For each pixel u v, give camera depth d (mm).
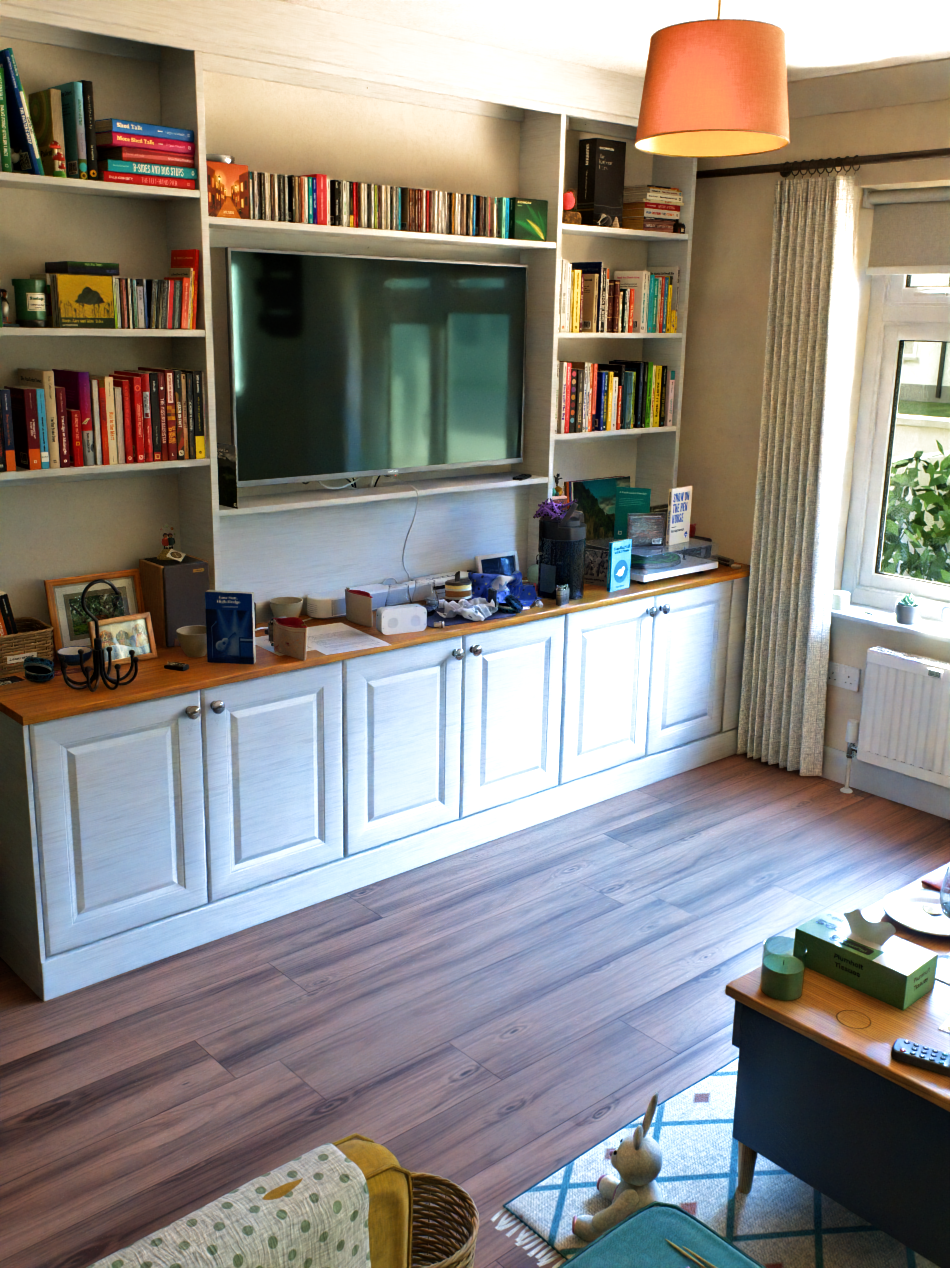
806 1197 2384
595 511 4642
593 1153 2492
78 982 3055
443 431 3985
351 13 3319
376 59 3421
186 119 3169
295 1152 2488
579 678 4100
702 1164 2469
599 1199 2365
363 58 3393
